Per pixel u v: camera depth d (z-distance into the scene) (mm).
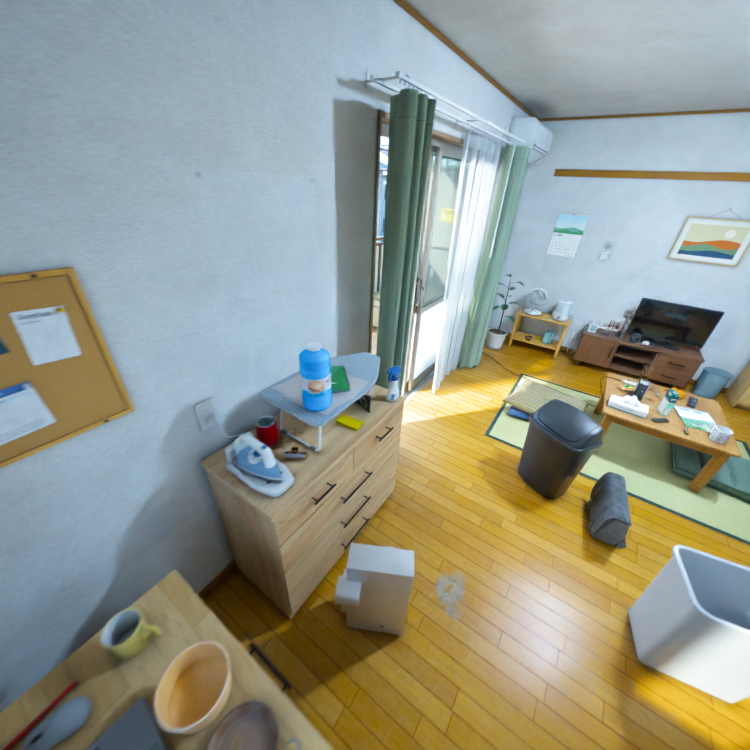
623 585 1672
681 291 3271
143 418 1028
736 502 2165
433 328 3145
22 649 958
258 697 746
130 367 948
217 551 1517
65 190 720
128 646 764
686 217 3041
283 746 683
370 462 1595
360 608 1355
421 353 3100
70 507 939
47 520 902
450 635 1451
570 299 3854
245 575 1622
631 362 3710
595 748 1175
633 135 3019
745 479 2220
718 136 2743
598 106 2771
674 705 1285
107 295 846
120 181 792
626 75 2035
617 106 2740
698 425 2210
